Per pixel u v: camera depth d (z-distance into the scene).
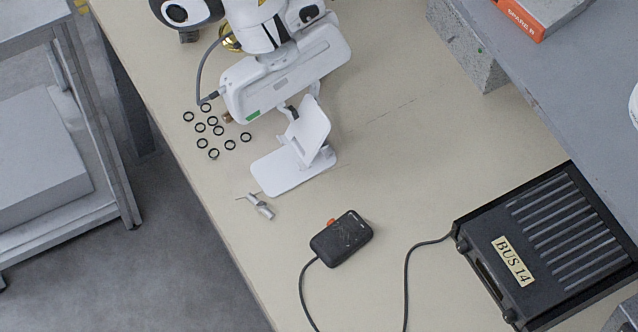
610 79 1.296
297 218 1.675
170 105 1.765
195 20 1.493
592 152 1.251
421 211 1.681
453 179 1.706
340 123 1.751
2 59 1.881
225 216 1.677
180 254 2.623
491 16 1.336
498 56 1.319
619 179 1.236
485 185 1.702
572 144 1.256
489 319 1.602
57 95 2.649
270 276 1.632
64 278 2.594
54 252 2.624
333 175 1.709
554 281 1.565
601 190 1.235
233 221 1.673
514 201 1.614
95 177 2.548
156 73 1.793
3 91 2.828
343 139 1.738
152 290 2.581
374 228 1.668
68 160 2.454
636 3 1.345
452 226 1.632
